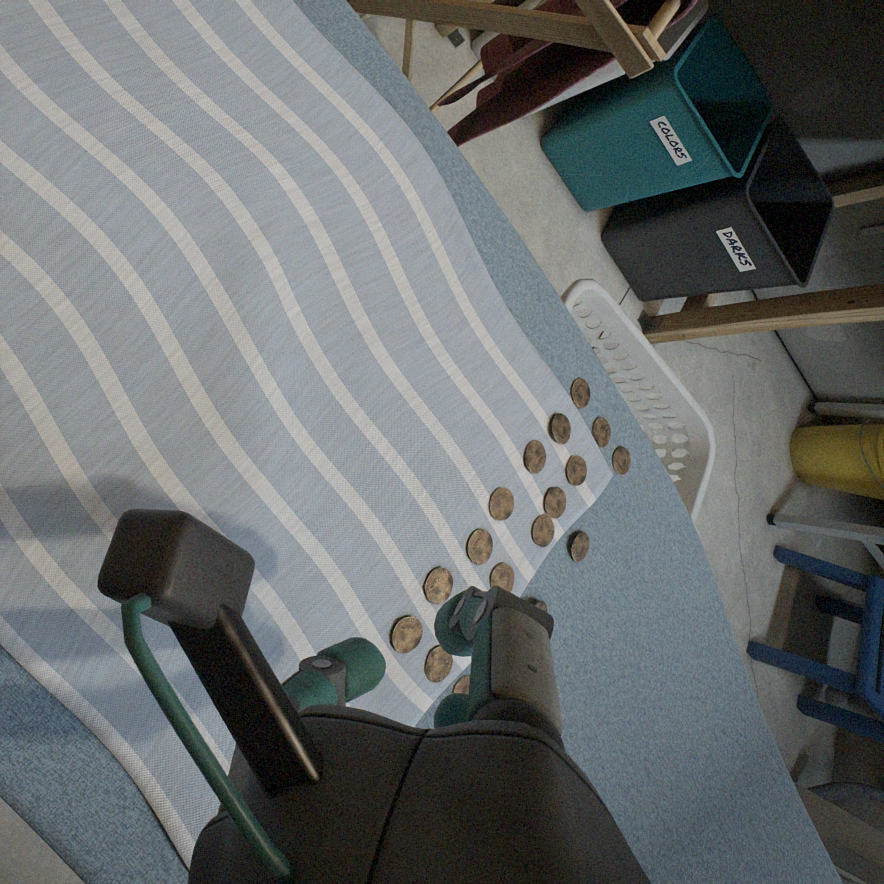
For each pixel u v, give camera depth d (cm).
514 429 33.2
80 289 26.4
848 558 189.2
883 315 118.1
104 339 26.4
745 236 135.2
